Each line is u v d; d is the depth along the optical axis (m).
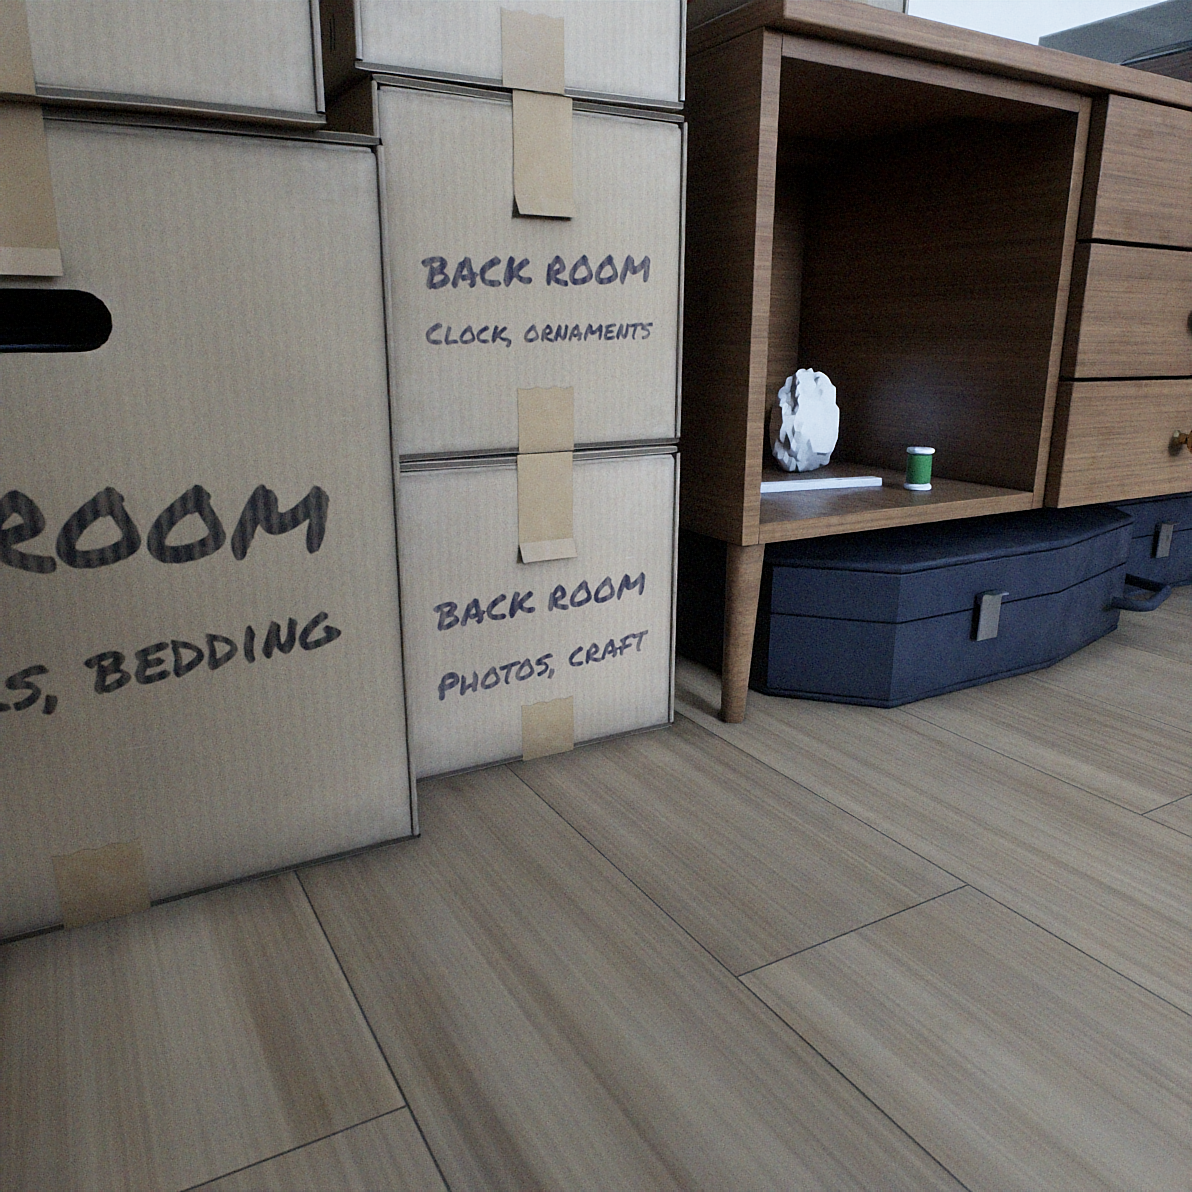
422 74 0.635
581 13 0.675
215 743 0.587
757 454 0.802
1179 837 0.678
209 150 0.510
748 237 0.758
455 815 0.709
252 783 0.604
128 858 0.577
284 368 0.556
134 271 0.506
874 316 1.152
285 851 0.627
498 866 0.641
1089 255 0.925
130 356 0.515
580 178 0.708
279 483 0.570
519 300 0.707
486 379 0.708
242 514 0.563
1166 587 1.137
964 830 0.689
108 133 0.486
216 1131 0.425
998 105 0.873
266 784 0.609
